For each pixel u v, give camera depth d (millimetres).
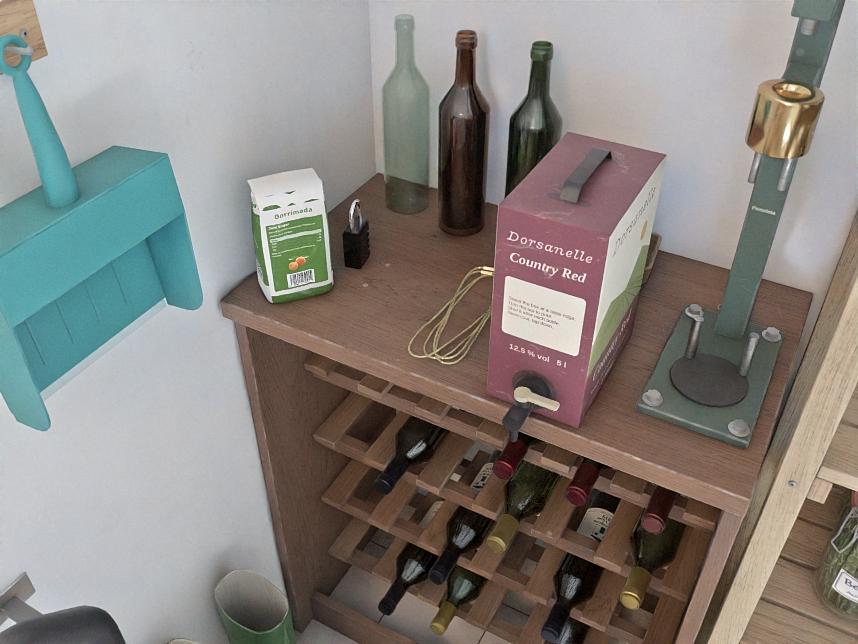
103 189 785
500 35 1163
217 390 1204
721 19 1004
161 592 1234
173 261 939
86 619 761
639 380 997
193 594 1316
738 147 1082
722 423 923
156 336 1048
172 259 937
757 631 1026
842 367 736
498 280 870
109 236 799
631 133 1148
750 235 949
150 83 908
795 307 1109
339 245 1233
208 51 973
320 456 1503
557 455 1182
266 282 1095
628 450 909
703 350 1022
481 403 976
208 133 1018
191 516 1244
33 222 742
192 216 1039
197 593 1326
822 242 1096
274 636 1272
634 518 1301
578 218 794
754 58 1010
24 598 971
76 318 881
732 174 1107
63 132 826
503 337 912
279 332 1099
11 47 686
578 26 1099
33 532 959
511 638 1536
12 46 726
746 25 993
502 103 1223
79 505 1016
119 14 841
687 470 885
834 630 1025
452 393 992
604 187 841
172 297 981
